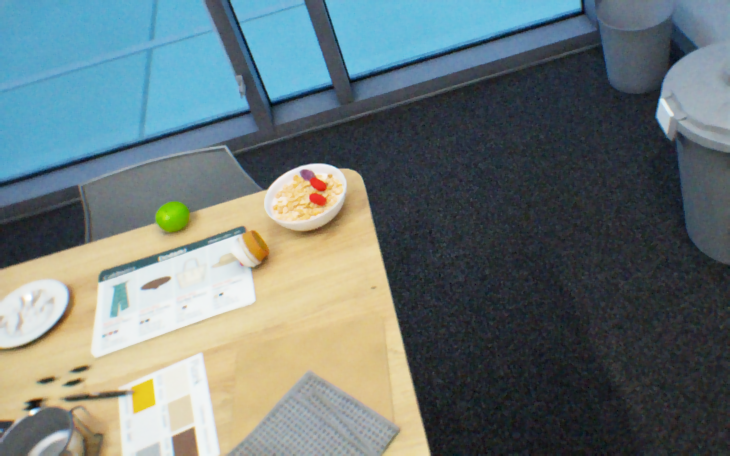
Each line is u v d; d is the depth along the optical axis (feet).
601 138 8.997
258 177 9.688
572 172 8.671
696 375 6.560
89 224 5.880
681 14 9.721
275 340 4.548
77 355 4.770
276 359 4.444
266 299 4.812
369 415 4.036
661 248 7.635
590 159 8.771
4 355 4.889
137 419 4.325
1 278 5.441
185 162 5.839
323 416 4.065
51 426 4.313
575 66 10.130
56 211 9.971
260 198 5.543
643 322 7.047
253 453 3.983
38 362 4.790
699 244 7.472
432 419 6.732
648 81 9.327
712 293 7.134
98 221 5.903
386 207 8.833
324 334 4.511
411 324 7.536
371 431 3.967
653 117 9.093
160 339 4.737
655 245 7.677
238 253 4.909
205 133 10.186
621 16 9.610
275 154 9.971
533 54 10.230
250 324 4.687
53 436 4.334
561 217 8.199
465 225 8.383
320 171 5.384
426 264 8.074
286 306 4.738
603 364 6.808
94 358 4.726
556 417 6.522
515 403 6.692
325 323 4.581
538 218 8.252
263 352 4.499
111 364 4.664
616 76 9.436
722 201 6.799
